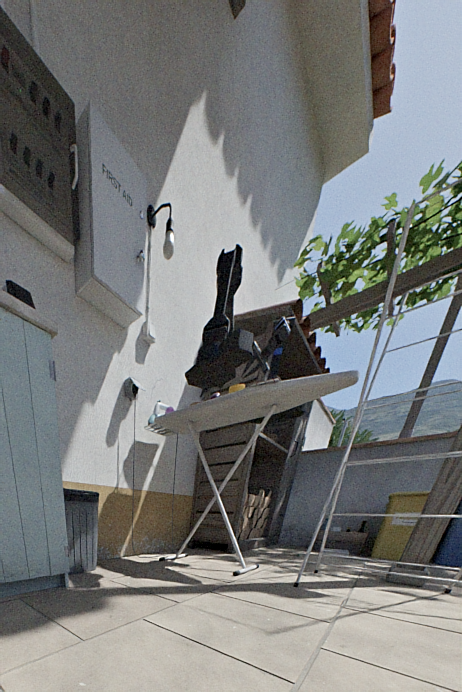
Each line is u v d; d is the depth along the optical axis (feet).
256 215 5.883
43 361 2.482
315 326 8.010
